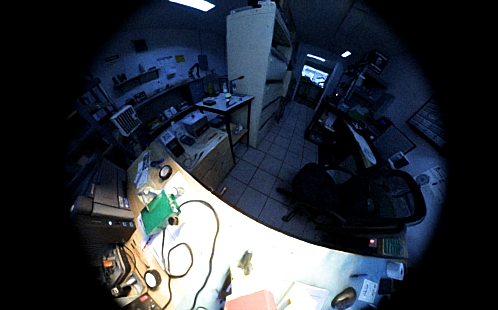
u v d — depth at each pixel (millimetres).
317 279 101
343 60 1148
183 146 612
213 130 742
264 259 153
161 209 152
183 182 252
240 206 931
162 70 982
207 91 2549
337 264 116
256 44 386
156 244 119
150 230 111
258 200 987
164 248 122
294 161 1358
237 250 163
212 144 643
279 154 1412
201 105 622
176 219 147
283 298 77
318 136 1647
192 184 254
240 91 808
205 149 610
